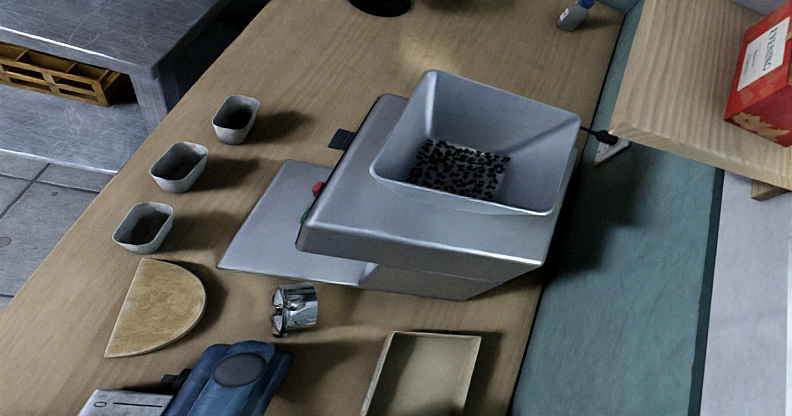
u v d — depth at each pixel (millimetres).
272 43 829
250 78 789
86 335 575
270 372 615
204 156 656
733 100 422
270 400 610
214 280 665
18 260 1070
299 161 765
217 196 705
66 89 1055
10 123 1023
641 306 645
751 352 468
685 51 426
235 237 682
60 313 570
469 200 484
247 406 590
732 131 417
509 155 629
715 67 439
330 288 736
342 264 740
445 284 710
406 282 705
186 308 618
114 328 573
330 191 515
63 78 1060
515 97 555
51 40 644
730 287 532
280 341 678
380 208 534
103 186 1204
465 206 536
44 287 571
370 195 534
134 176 661
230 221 701
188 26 744
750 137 426
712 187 643
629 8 1333
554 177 551
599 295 746
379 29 945
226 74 772
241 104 728
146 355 597
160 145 690
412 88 935
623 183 861
